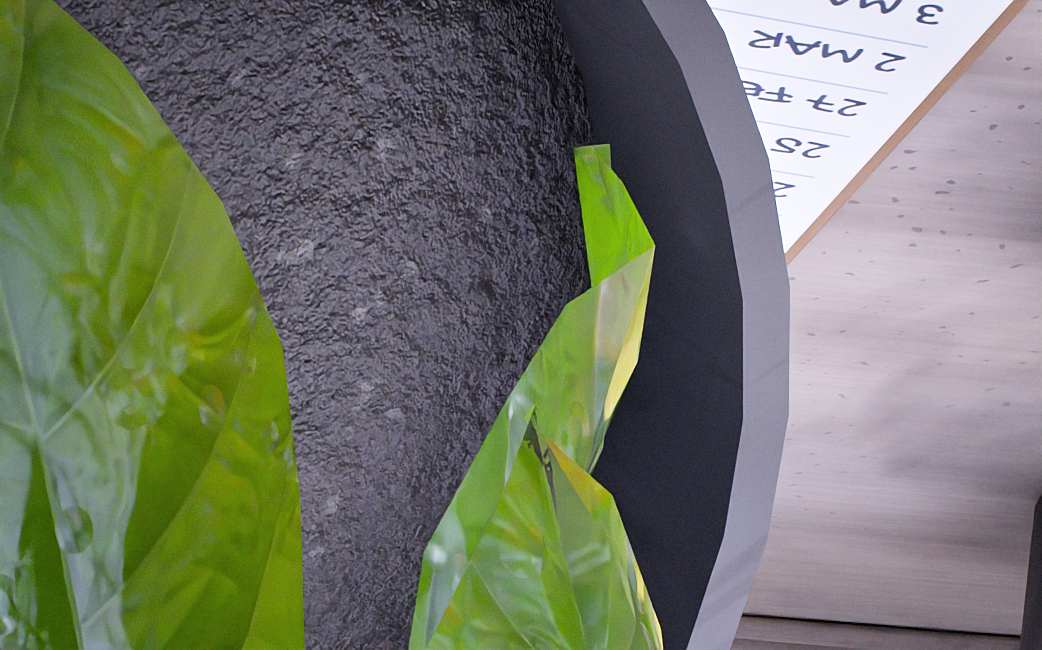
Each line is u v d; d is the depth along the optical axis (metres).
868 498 0.651
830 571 0.706
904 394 0.587
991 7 0.413
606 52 0.156
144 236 0.103
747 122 0.148
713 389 0.160
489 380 0.168
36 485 0.100
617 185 0.116
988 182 0.488
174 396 0.104
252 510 0.108
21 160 0.100
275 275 0.159
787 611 0.741
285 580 0.109
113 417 0.102
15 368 0.100
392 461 0.168
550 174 0.164
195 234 0.105
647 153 0.159
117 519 0.103
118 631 0.103
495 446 0.100
